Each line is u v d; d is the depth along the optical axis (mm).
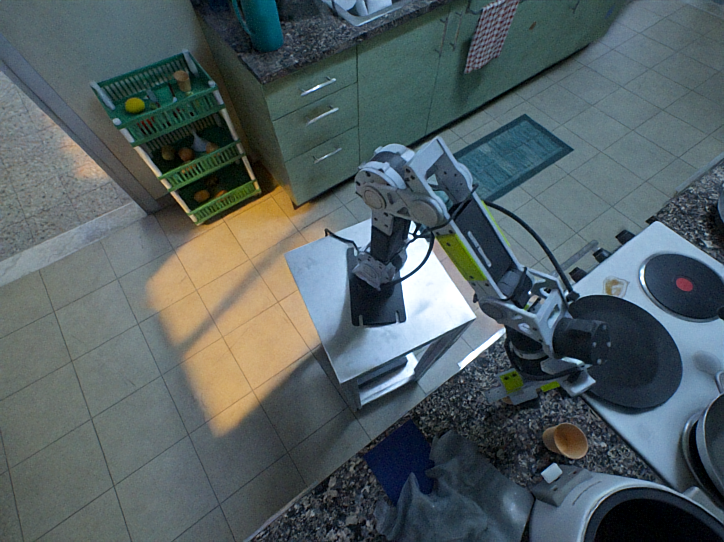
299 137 1552
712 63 2588
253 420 1526
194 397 1572
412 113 1911
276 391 1580
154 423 1525
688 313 793
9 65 1252
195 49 1549
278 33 1250
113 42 1372
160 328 1723
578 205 2035
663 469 663
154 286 1828
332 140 1694
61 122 1462
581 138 2285
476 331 1697
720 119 2330
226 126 1748
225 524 1358
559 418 707
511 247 1911
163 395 1578
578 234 1947
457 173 418
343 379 721
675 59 2621
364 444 1477
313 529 628
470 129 2333
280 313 1751
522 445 685
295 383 1595
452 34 1644
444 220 412
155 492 1410
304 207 2051
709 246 885
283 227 1988
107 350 1676
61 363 1651
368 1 1618
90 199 2097
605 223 1975
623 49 2692
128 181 1804
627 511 591
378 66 1518
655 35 2758
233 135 1625
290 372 1618
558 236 1939
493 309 474
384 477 662
